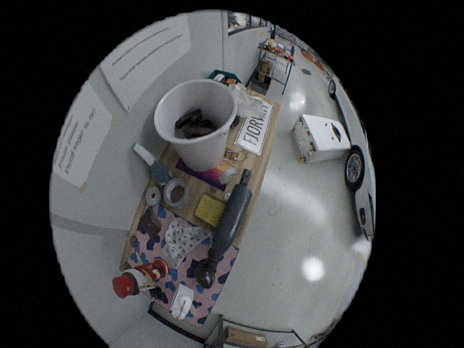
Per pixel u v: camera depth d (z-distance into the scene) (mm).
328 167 1517
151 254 557
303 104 1760
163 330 1048
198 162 510
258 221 1445
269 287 1298
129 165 452
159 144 592
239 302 1287
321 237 1348
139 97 340
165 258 552
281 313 1207
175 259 548
